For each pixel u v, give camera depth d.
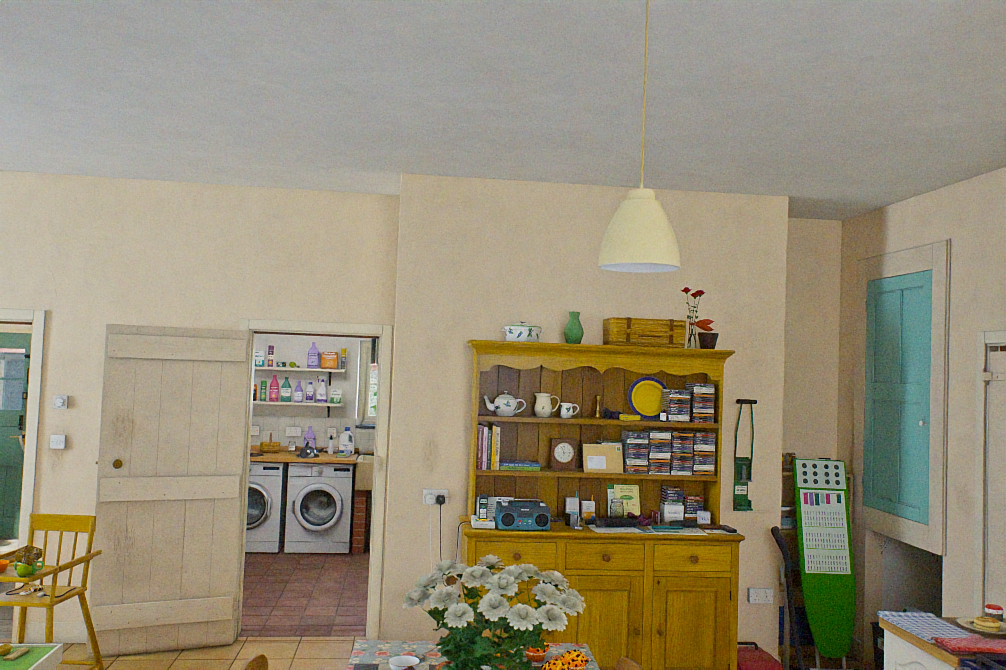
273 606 6.345
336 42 3.048
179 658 5.197
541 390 5.075
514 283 5.136
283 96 3.696
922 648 3.117
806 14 2.675
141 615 5.233
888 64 3.073
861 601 5.636
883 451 5.426
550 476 5.063
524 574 2.536
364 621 6.047
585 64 3.170
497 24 2.833
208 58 3.267
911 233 5.242
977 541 4.516
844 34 2.820
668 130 3.987
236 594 5.544
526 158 4.612
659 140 4.162
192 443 5.386
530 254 5.153
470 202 5.123
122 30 3.025
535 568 2.553
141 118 4.135
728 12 2.678
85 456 5.472
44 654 3.888
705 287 5.265
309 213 5.678
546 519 4.611
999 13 2.632
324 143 4.461
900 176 4.727
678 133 4.030
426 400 5.054
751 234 5.309
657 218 2.207
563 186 5.189
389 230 5.732
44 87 3.719
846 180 4.862
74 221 5.514
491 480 5.024
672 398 4.947
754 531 5.246
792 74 3.202
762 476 5.264
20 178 5.488
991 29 2.750
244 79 3.493
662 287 5.236
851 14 2.666
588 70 3.232
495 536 4.565
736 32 2.830
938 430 4.862
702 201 5.282
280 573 7.317
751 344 5.285
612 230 2.231
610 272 5.203
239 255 5.619
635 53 3.044
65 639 5.408
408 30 2.913
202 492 5.383
